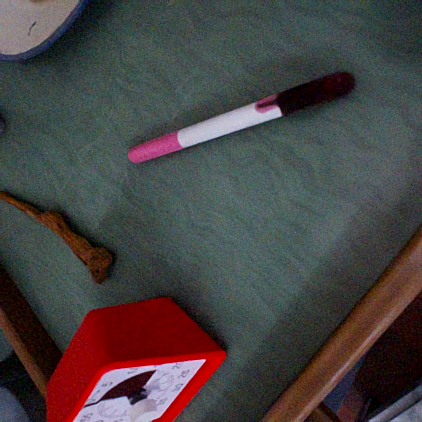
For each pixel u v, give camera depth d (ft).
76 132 0.900
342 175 0.560
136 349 0.573
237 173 0.660
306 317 0.601
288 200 0.609
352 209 0.554
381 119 0.526
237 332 0.674
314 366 0.513
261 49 0.624
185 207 0.727
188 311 0.734
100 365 0.529
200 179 0.704
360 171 0.545
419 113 0.499
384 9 0.516
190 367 0.687
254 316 0.653
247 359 0.665
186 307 0.736
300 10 0.583
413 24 0.497
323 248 0.581
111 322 0.602
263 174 0.632
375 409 2.720
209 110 0.686
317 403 0.518
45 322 1.010
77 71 0.889
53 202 0.964
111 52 0.822
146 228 0.786
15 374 3.968
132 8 0.782
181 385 0.718
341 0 0.548
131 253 0.814
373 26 0.525
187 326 0.685
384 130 0.525
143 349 0.580
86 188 0.888
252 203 0.646
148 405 0.627
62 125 0.930
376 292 0.465
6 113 1.075
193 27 0.698
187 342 0.646
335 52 0.557
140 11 0.770
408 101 0.506
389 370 2.760
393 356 2.741
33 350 0.939
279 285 0.625
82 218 0.901
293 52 0.593
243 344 0.668
